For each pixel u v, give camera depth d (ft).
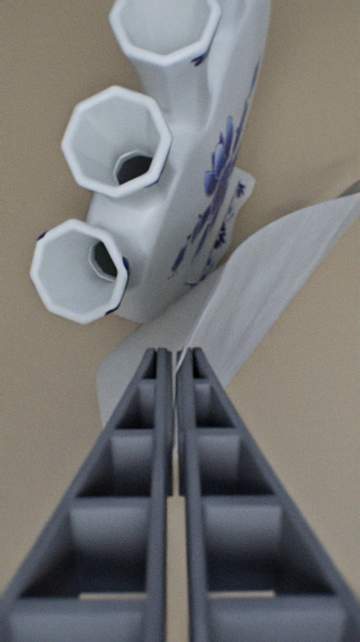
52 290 0.655
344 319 1.241
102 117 0.619
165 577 0.230
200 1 0.605
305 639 0.195
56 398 1.259
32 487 1.228
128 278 0.652
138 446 0.280
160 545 0.213
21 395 1.266
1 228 1.341
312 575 0.212
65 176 1.352
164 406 0.300
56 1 1.440
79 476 0.249
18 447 1.246
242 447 0.276
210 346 0.472
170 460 0.293
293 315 1.252
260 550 0.245
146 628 0.182
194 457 0.261
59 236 0.627
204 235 1.012
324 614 0.188
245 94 0.877
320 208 0.527
